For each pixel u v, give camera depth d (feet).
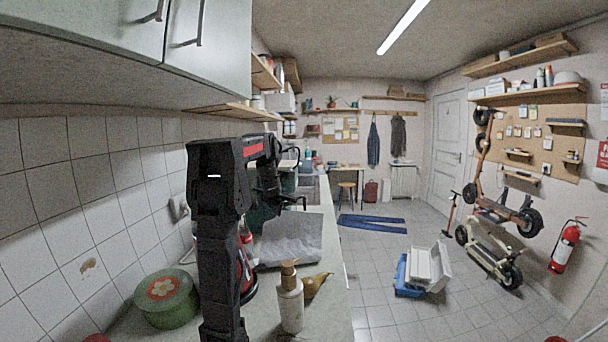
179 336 0.965
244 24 1.574
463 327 2.629
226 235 0.814
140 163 1.499
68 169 0.770
